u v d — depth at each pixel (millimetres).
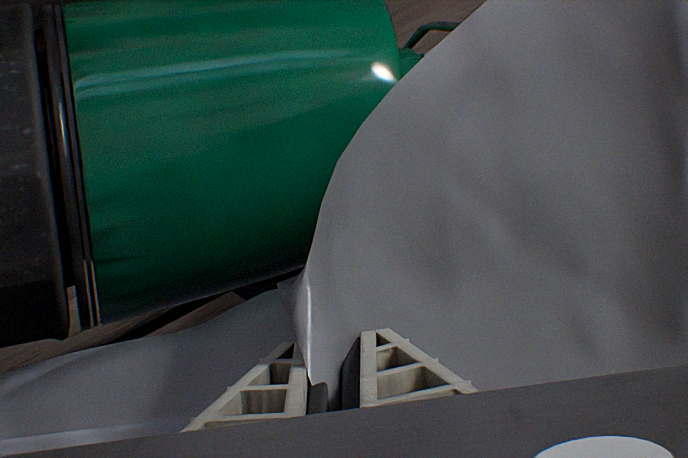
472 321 191
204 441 103
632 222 191
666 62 186
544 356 195
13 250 210
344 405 162
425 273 187
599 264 192
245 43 218
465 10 353
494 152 185
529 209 188
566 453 93
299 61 218
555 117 185
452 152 183
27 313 216
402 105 179
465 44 181
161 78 214
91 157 210
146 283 219
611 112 186
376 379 161
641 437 95
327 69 218
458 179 184
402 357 170
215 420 155
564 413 99
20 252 211
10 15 219
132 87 213
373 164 179
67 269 221
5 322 216
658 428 96
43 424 191
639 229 192
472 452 96
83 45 215
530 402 101
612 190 189
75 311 355
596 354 197
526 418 99
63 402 192
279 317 189
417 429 100
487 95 183
